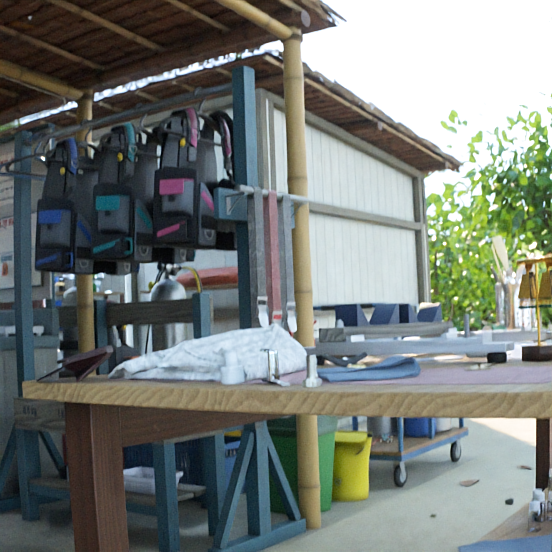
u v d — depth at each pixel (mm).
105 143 3325
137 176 3439
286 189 6068
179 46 3741
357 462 3791
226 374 931
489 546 2101
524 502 3484
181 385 933
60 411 3300
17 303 3827
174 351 1048
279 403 821
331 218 6584
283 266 3067
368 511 3559
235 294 5925
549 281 1061
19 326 3816
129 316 4110
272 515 3564
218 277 5618
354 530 3233
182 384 949
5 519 3464
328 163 6598
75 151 3485
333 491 3819
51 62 3997
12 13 3399
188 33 3701
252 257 2907
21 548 2982
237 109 3073
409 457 4032
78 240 3383
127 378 1072
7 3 3301
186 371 1010
